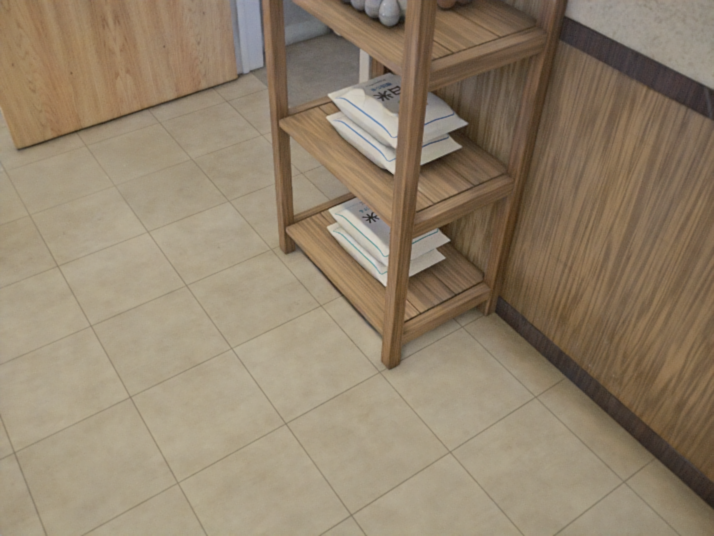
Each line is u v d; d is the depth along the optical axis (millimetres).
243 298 2143
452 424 1832
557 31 1502
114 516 1635
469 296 2000
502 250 1924
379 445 1783
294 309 2114
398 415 1849
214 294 2152
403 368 1961
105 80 2720
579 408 1875
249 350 1997
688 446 1670
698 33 1259
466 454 1770
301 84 3072
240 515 1642
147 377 1923
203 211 2437
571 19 1475
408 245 1651
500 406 1876
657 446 1751
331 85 3070
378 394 1896
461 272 2070
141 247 2299
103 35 2614
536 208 1795
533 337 2006
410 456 1762
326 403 1872
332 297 2153
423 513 1654
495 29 1494
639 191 1503
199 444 1776
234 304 2124
